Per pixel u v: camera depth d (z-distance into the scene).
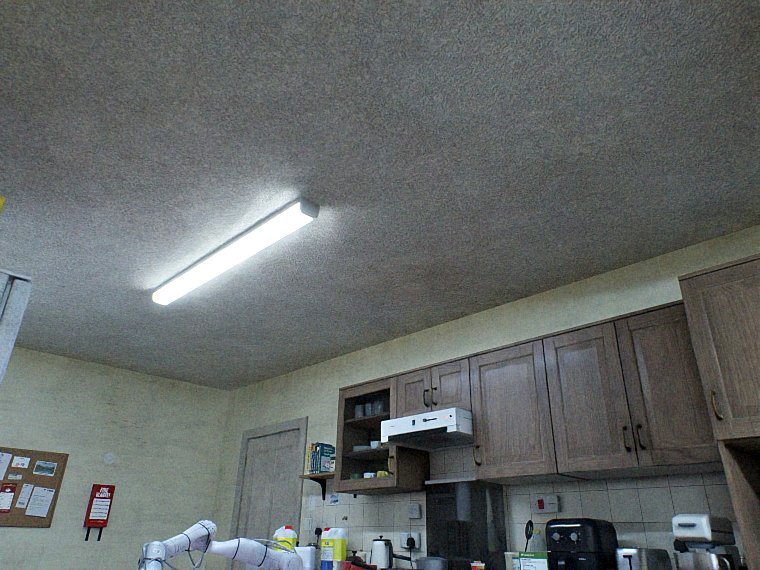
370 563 3.493
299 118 2.179
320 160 2.411
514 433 3.043
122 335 4.459
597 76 1.966
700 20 1.760
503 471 3.018
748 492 2.167
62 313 4.057
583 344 2.926
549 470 2.837
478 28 1.794
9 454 4.474
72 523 4.648
